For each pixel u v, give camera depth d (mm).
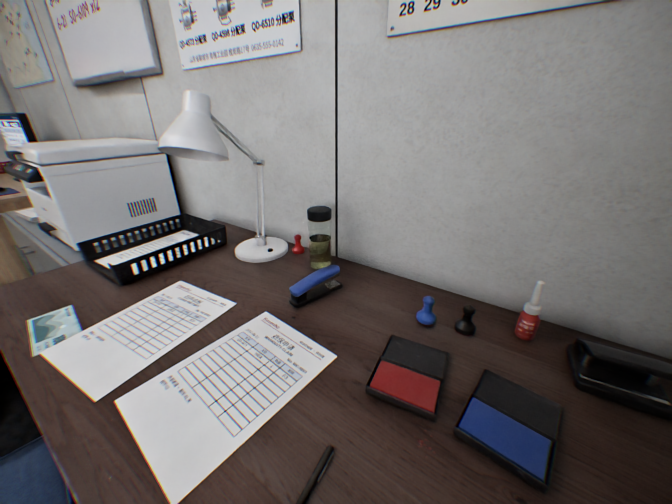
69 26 1371
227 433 407
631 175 470
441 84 580
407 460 374
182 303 688
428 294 714
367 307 669
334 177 810
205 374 500
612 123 462
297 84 774
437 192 660
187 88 1046
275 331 597
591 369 482
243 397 458
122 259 885
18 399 1140
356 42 647
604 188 494
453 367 509
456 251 683
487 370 493
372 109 680
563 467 365
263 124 894
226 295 719
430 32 560
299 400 454
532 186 552
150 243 994
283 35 741
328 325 613
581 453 379
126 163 1121
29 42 1752
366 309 662
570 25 451
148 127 1302
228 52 867
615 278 529
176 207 1320
